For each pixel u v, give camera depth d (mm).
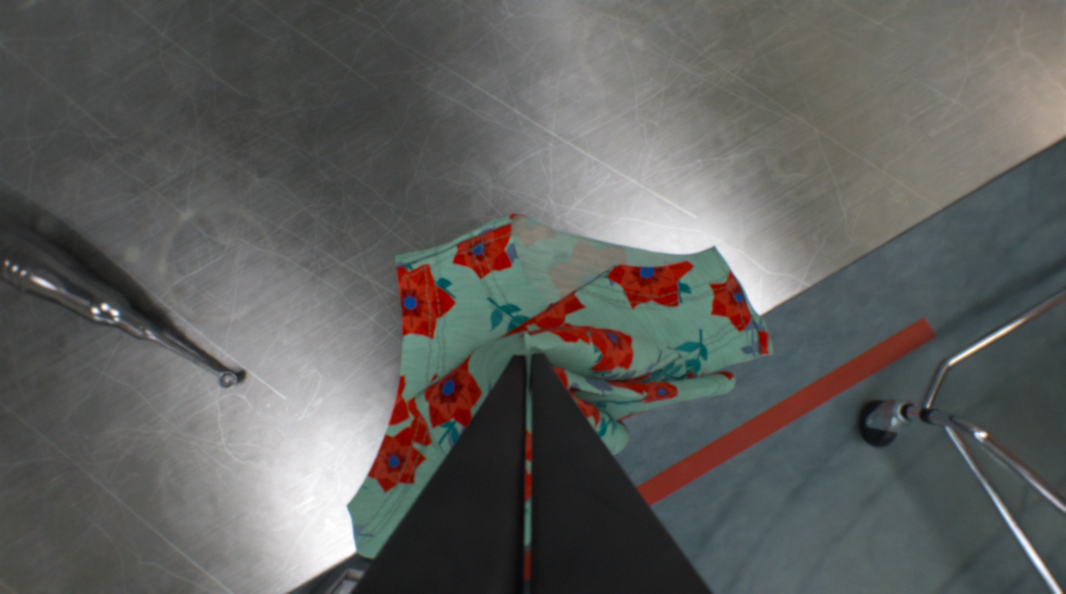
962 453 930
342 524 284
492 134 299
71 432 291
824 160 294
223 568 284
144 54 307
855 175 293
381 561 90
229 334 294
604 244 288
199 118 304
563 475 108
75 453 290
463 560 89
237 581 283
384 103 302
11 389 294
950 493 1144
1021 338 1166
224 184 300
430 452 278
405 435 280
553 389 144
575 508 99
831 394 1165
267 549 284
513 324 283
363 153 300
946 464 1149
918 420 988
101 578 285
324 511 285
